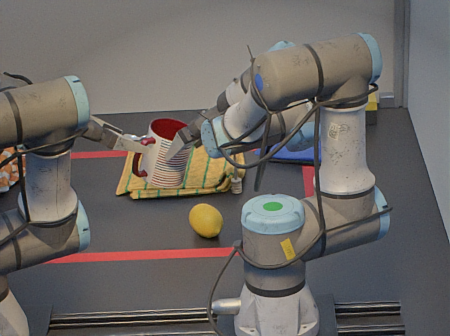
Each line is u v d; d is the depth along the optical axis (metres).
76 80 1.557
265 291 1.712
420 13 2.254
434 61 2.110
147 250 2.054
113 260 2.029
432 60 2.134
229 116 1.731
